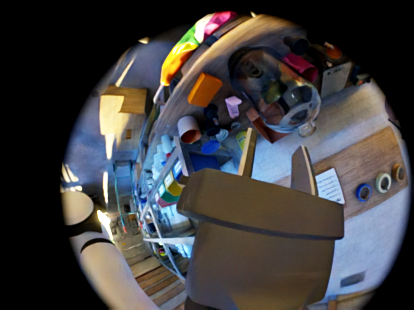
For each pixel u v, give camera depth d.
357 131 0.349
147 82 0.492
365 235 0.367
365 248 0.356
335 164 0.460
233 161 0.833
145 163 0.901
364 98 0.244
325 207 0.050
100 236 0.067
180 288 1.455
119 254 0.079
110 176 1.203
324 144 0.491
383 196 0.281
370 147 0.308
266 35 0.103
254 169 0.764
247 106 0.402
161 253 1.533
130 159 1.244
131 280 0.063
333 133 0.445
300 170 0.087
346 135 0.400
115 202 2.081
